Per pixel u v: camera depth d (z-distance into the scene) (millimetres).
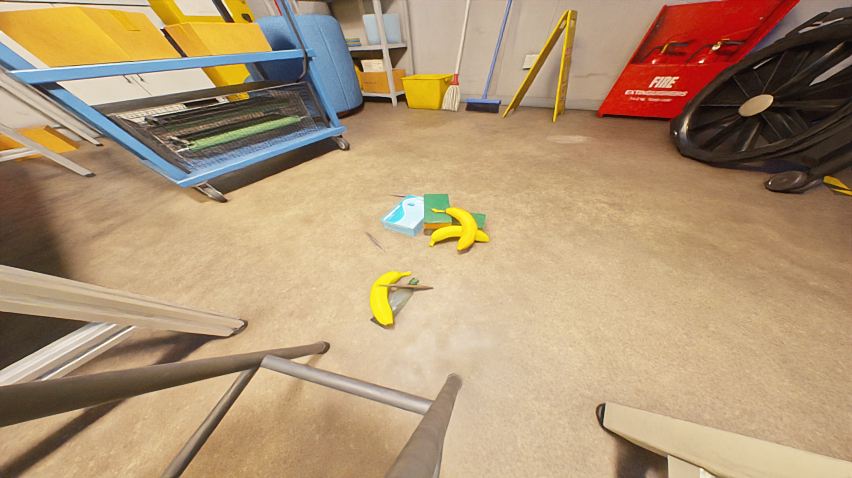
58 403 110
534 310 464
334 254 623
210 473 310
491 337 427
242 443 332
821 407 325
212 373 192
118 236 746
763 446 167
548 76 1540
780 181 710
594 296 480
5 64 631
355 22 1911
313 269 585
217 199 850
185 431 346
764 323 418
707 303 454
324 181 967
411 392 368
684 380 359
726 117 823
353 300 507
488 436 322
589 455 302
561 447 309
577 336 420
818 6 914
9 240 765
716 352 387
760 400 335
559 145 1120
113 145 1582
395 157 1124
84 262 657
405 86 1775
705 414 327
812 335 398
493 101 1561
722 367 369
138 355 440
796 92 663
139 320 309
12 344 473
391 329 451
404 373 389
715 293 470
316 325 466
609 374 371
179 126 763
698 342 400
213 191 822
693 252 556
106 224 806
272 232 715
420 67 1937
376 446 321
